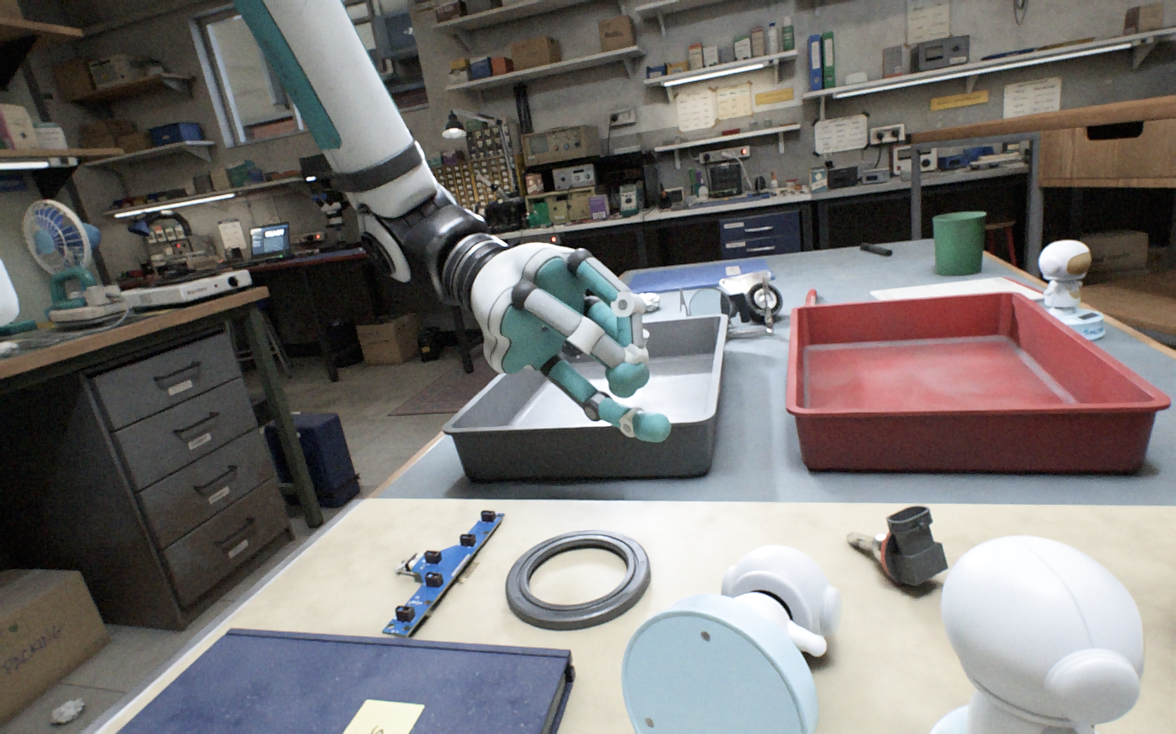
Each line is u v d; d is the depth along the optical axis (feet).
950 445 1.601
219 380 6.053
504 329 1.363
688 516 1.391
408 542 1.466
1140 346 2.240
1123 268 9.527
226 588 6.090
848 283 3.831
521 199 12.002
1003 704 0.585
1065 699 0.523
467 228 1.558
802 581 0.924
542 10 11.517
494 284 1.380
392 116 1.505
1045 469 1.556
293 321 15.546
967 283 3.345
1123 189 10.169
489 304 1.355
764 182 11.364
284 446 6.799
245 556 6.212
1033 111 10.152
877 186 9.063
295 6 1.314
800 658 0.744
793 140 11.247
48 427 5.215
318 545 1.515
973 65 9.515
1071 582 0.550
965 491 1.549
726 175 11.213
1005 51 10.017
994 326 2.492
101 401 5.026
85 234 6.038
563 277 1.419
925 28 10.191
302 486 6.916
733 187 11.224
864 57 10.557
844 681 0.913
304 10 1.325
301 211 14.483
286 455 6.834
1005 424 1.541
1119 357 2.177
